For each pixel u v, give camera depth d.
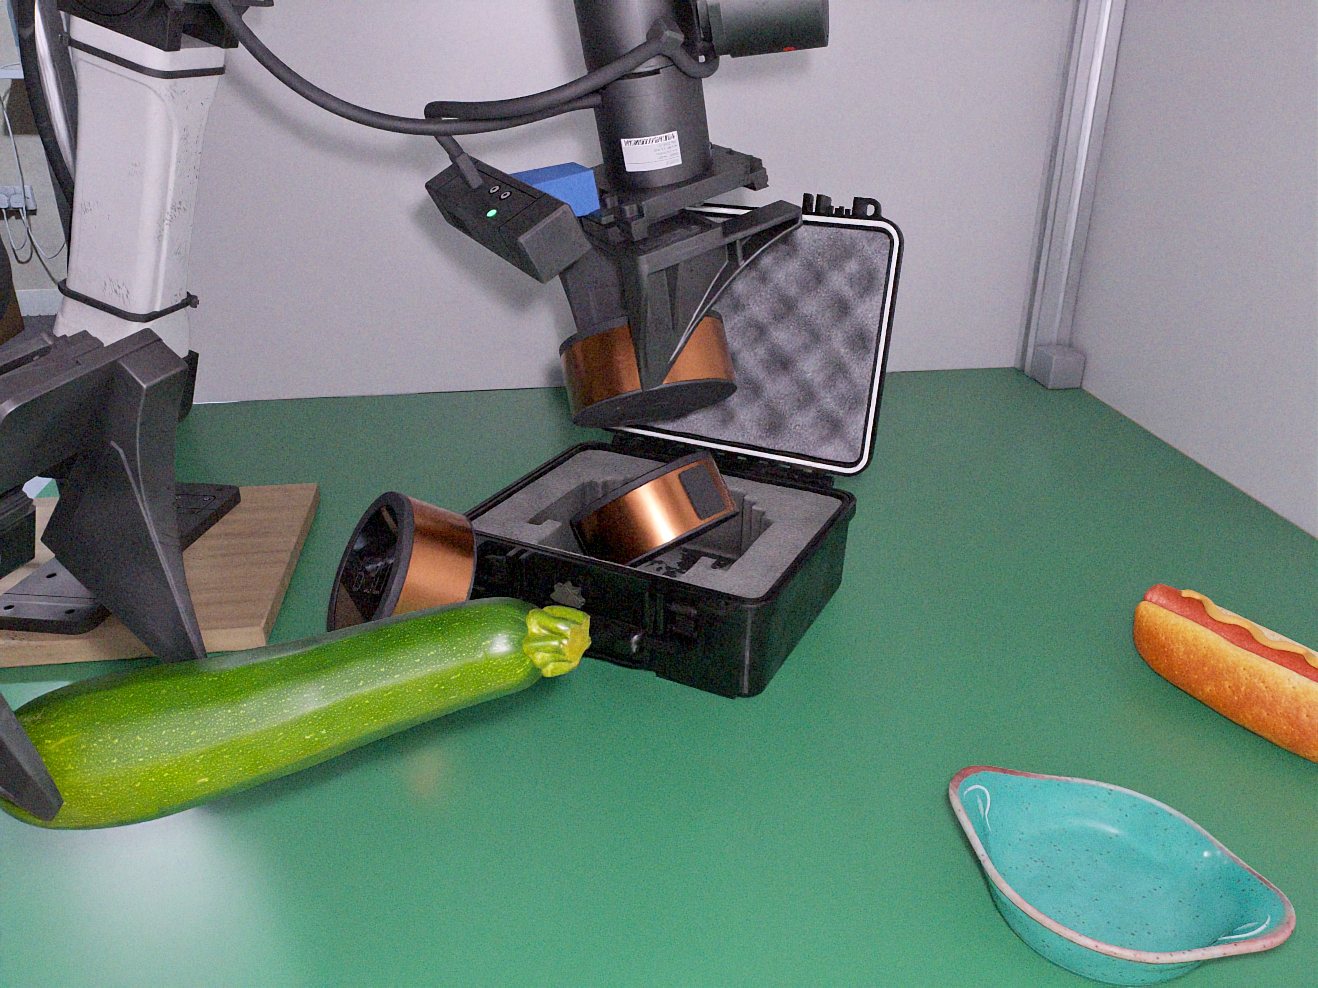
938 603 0.692
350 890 0.465
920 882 0.469
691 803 0.516
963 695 0.599
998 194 1.076
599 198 0.548
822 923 0.448
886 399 1.060
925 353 1.138
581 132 0.993
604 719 0.578
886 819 0.506
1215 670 0.566
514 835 0.496
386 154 0.977
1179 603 0.600
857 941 0.439
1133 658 0.633
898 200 1.064
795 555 0.616
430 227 1.010
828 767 0.541
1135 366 0.997
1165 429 0.956
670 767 0.541
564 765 0.542
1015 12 1.003
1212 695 0.568
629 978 0.422
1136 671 0.621
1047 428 0.986
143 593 0.364
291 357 1.043
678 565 0.714
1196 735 0.565
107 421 0.333
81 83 0.556
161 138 0.566
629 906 0.457
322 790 0.525
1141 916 0.439
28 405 0.293
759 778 0.533
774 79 0.998
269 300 1.017
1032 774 0.486
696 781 0.531
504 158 0.993
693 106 0.521
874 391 0.681
